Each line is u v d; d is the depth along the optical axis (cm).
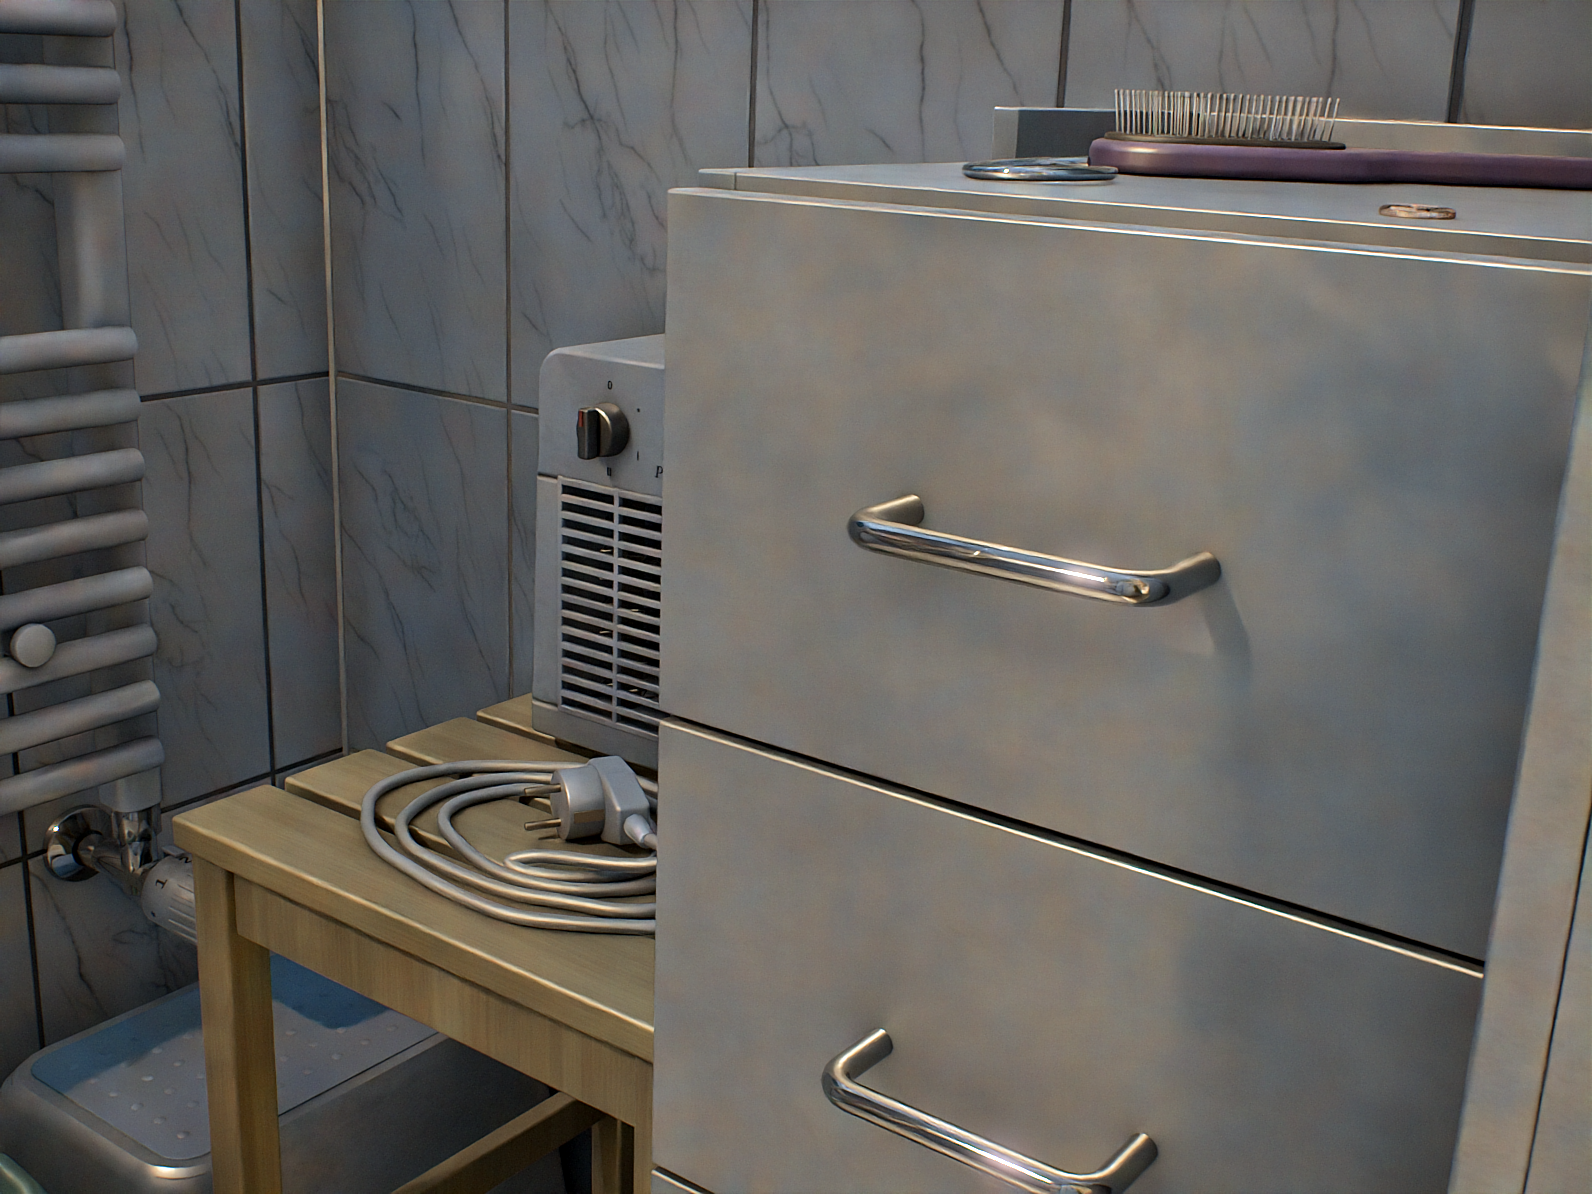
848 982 59.5
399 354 128.8
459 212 122.1
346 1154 114.0
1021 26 94.3
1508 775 44.9
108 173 106.1
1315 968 49.1
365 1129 115.1
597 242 115.1
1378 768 46.9
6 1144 114.1
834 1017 60.2
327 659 138.6
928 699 55.2
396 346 128.8
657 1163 67.1
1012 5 94.3
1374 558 45.8
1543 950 36.9
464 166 121.0
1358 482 45.7
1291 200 54.1
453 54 119.5
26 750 118.9
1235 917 50.3
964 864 55.6
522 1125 117.0
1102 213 50.3
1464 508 44.2
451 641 131.7
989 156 97.0
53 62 103.9
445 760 101.0
